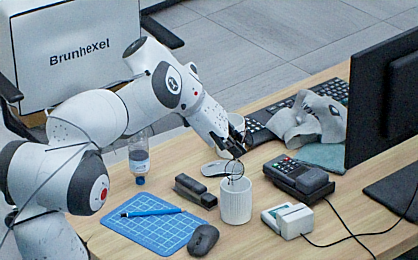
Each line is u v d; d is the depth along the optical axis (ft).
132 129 7.756
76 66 12.098
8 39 11.611
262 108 10.803
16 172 6.661
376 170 9.931
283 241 9.217
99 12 11.978
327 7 17.774
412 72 8.656
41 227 6.663
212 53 16.819
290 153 10.236
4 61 12.035
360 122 8.723
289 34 17.137
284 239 9.237
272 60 16.528
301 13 17.667
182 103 7.919
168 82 7.579
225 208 9.382
